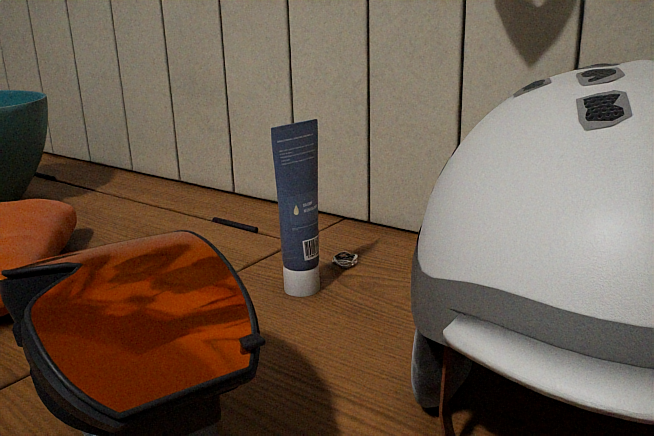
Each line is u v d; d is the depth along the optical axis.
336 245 0.608
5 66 0.993
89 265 0.303
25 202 0.600
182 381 0.265
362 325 0.462
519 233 0.240
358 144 0.638
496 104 0.541
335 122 0.647
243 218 0.687
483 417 0.360
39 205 0.594
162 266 0.305
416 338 0.334
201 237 0.338
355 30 0.603
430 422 0.357
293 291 0.508
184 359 0.270
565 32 0.493
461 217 0.271
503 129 0.282
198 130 0.772
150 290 0.289
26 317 0.268
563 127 0.255
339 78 0.629
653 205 0.216
